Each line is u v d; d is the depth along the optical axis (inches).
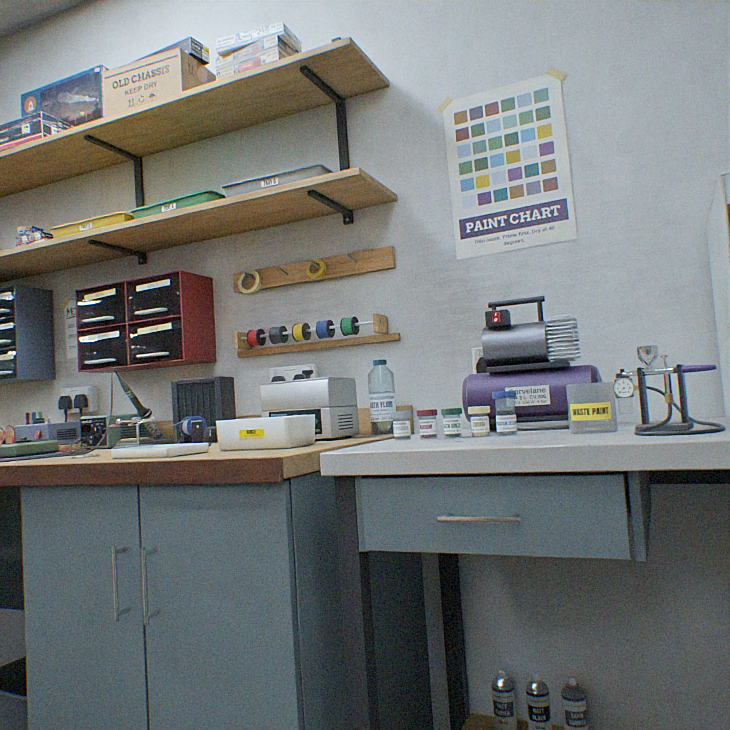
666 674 56.97
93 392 85.77
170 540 48.26
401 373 68.34
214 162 79.54
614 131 60.23
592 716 59.39
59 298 90.02
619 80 60.20
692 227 57.25
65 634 52.45
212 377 71.50
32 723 53.69
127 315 76.90
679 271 57.57
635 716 57.89
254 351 75.34
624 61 60.07
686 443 35.13
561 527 38.16
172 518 48.25
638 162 59.28
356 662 44.15
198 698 46.73
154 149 82.12
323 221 72.87
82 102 83.61
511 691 59.51
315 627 46.19
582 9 61.80
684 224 57.52
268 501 44.79
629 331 59.14
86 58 89.34
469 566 64.63
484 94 65.47
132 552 49.77
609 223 60.16
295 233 74.36
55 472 52.25
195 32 81.45
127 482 49.02
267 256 75.85
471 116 65.97
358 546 44.40
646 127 59.09
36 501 54.34
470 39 66.36
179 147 81.93
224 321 78.14
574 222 61.40
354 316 68.29
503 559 63.24
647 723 57.47
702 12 57.47
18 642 91.22
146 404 82.83
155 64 72.54
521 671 62.18
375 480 43.23
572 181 61.67
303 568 45.41
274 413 62.43
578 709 56.66
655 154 58.70
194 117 74.05
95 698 50.87
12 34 95.92
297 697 43.43
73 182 89.61
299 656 44.23
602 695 59.09
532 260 63.00
